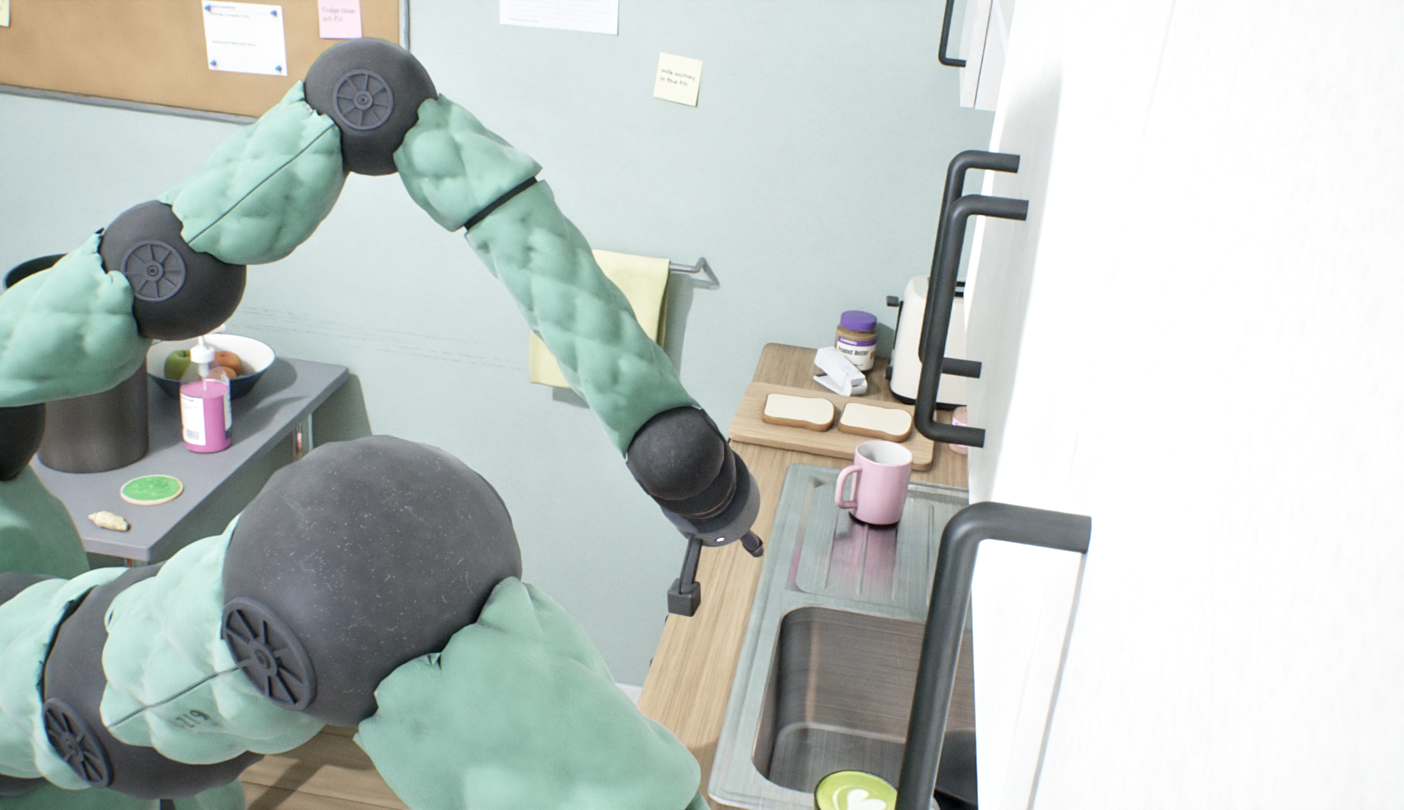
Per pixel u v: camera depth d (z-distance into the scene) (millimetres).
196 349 2274
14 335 983
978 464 767
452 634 448
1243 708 222
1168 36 378
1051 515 385
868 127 2393
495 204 1024
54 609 636
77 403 2149
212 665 493
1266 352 238
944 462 2160
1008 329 708
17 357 979
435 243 2608
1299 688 197
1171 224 335
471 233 1034
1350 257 203
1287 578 210
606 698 456
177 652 508
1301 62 244
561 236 1040
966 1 2288
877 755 1752
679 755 463
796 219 2477
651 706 1521
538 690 445
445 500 455
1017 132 839
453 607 446
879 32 2329
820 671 1771
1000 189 907
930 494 2052
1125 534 335
